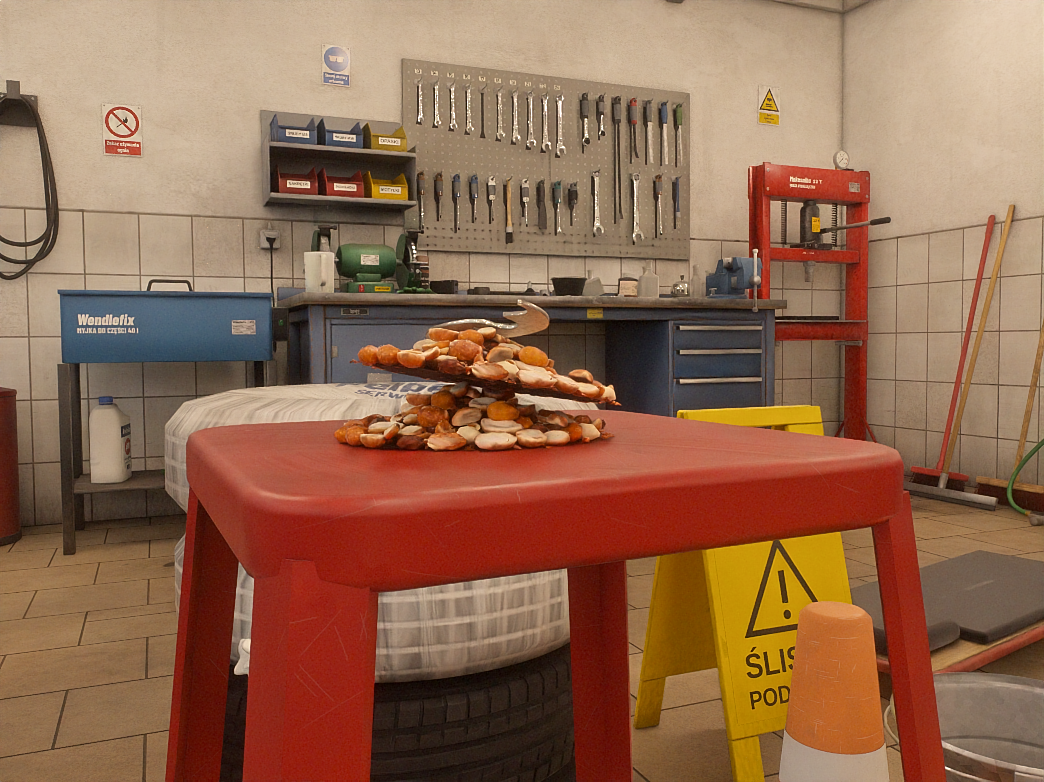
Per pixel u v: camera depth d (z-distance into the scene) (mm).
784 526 321
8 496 3073
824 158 4807
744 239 4624
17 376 3350
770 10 4629
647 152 4351
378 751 945
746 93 4592
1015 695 1125
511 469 309
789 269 4743
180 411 1071
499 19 4047
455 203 3976
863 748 731
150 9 3479
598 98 4232
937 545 2960
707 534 306
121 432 3094
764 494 316
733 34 4546
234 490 293
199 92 3561
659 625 1516
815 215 4337
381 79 3846
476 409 383
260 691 261
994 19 3959
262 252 3680
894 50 4493
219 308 3064
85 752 1495
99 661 1927
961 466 4179
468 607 945
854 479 335
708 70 4496
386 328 3210
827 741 734
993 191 3986
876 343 4651
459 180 3938
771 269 4697
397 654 929
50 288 3381
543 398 1066
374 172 3844
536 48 4124
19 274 3286
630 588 2470
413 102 3883
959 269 4162
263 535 263
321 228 3352
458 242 3990
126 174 3470
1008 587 2055
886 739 1522
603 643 609
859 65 4716
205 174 3583
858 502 337
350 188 3563
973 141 4076
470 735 972
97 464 3062
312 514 254
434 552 262
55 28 3354
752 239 4311
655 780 1385
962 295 4152
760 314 3856
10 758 1475
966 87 4104
